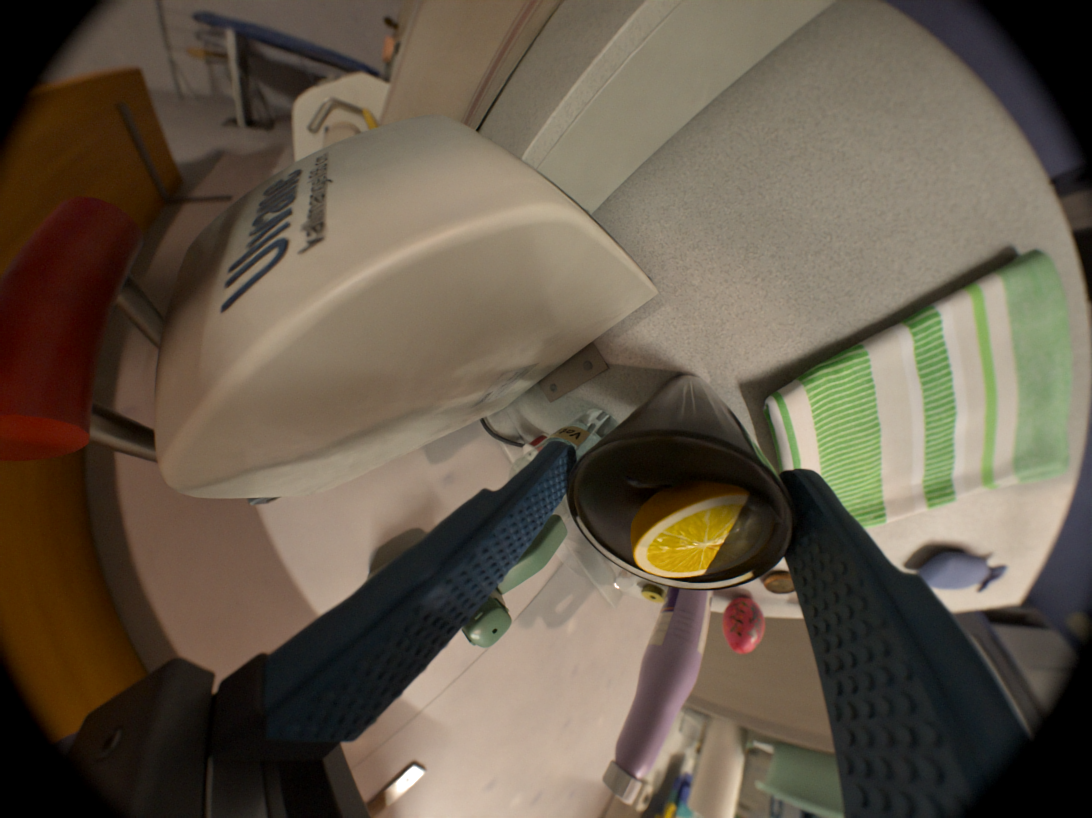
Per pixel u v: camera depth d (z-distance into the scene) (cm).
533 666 17.9
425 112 9.8
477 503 5.7
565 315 9.5
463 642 15.9
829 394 7.0
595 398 22.9
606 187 12.1
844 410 6.4
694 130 6.4
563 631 23.6
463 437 29.9
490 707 11.7
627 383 19.8
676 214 10.9
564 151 8.0
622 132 7.1
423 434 17.0
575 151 8.2
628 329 17.8
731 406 13.5
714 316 12.4
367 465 14.7
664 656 11.0
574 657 21.6
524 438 34.4
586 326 13.2
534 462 7.6
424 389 8.5
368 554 15.6
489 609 5.6
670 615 15.3
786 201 5.4
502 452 33.1
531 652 19.2
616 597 31.4
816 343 7.5
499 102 6.3
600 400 22.6
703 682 20.5
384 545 17.2
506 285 5.1
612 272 7.2
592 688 19.1
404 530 19.5
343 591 11.9
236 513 7.8
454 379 9.6
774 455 11.5
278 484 5.9
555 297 7.2
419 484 23.2
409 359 5.7
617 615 30.9
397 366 5.6
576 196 12.3
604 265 6.4
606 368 20.4
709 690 17.8
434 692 10.3
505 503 5.6
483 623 5.1
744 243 8.7
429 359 6.5
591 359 21.1
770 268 8.2
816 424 7.8
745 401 12.6
